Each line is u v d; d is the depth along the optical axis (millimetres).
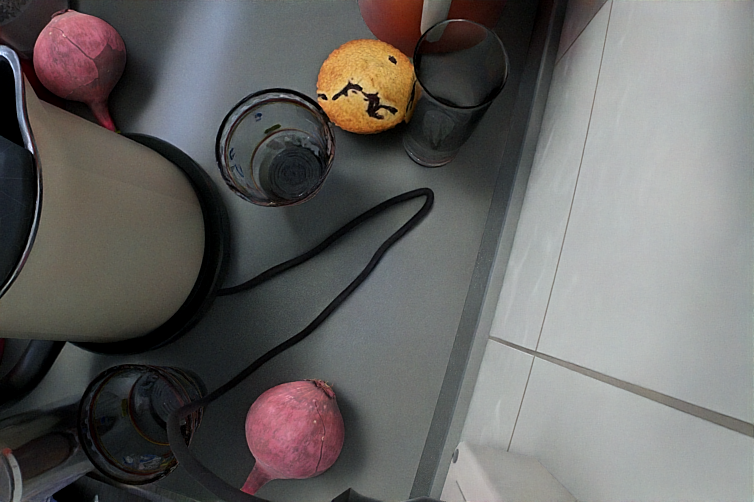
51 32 360
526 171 355
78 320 276
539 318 252
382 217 422
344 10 438
